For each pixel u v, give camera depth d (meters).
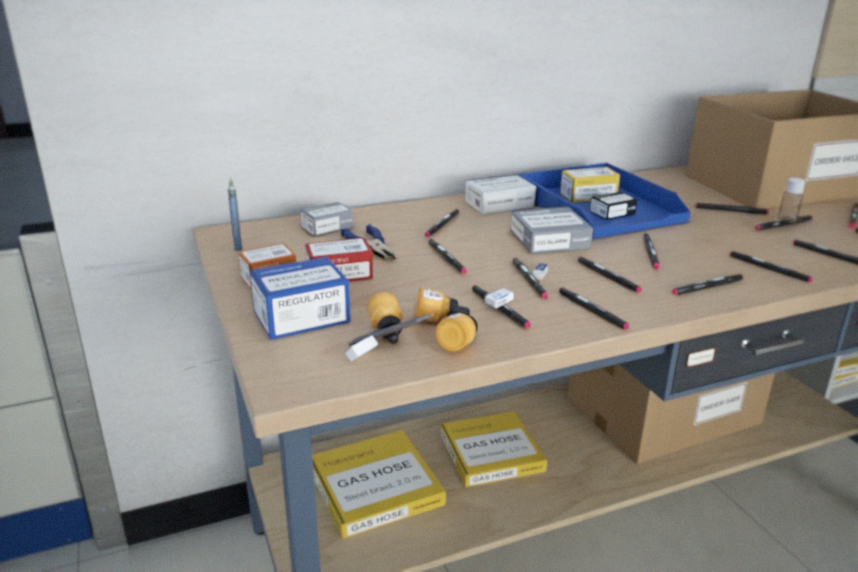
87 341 1.557
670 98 1.879
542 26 1.660
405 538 1.536
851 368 2.234
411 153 1.665
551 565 1.756
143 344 1.608
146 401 1.666
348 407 0.994
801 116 1.902
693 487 2.006
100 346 1.572
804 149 1.624
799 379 2.236
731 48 1.887
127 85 1.384
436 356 1.081
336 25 1.485
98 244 1.483
